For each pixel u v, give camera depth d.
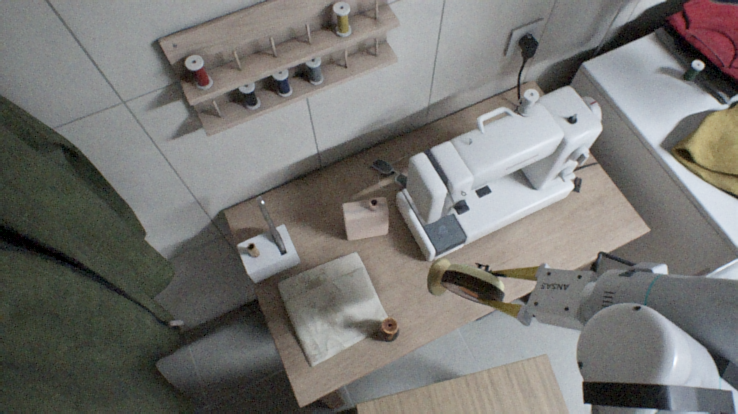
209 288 1.640
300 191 1.272
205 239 1.355
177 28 0.767
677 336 0.467
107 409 0.591
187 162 1.048
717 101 1.244
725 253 1.122
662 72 1.285
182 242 1.314
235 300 1.835
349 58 0.964
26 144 0.638
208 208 1.233
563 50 1.362
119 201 0.945
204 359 1.829
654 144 1.195
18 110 0.649
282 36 0.852
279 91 0.923
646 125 1.218
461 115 1.360
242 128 1.035
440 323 1.126
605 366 0.489
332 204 1.255
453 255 1.193
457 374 1.791
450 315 1.133
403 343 1.109
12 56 0.688
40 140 0.694
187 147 1.008
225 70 0.839
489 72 1.286
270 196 1.268
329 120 1.149
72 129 0.840
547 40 1.282
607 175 1.275
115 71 0.782
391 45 1.025
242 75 0.834
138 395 0.715
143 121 0.897
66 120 0.819
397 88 1.163
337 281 1.150
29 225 0.580
